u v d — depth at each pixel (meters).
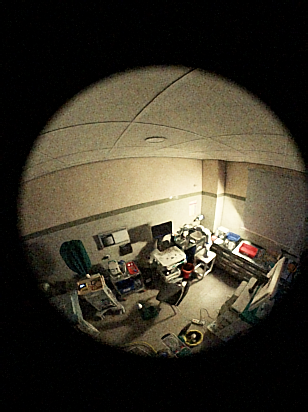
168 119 0.437
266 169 1.753
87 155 0.944
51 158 0.552
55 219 1.324
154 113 0.365
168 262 2.094
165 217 2.647
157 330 1.342
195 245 2.801
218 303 1.784
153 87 0.185
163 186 2.390
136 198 2.130
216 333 0.999
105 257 2.050
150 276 2.410
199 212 3.326
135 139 0.760
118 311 1.691
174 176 2.473
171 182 2.474
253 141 0.580
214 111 0.314
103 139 0.602
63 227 1.437
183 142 0.953
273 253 1.789
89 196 1.621
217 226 3.203
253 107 0.197
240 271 2.108
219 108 0.281
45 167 0.717
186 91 0.205
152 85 0.175
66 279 1.565
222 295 1.960
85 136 0.451
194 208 3.138
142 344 1.019
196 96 0.228
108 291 1.630
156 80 0.154
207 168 2.759
